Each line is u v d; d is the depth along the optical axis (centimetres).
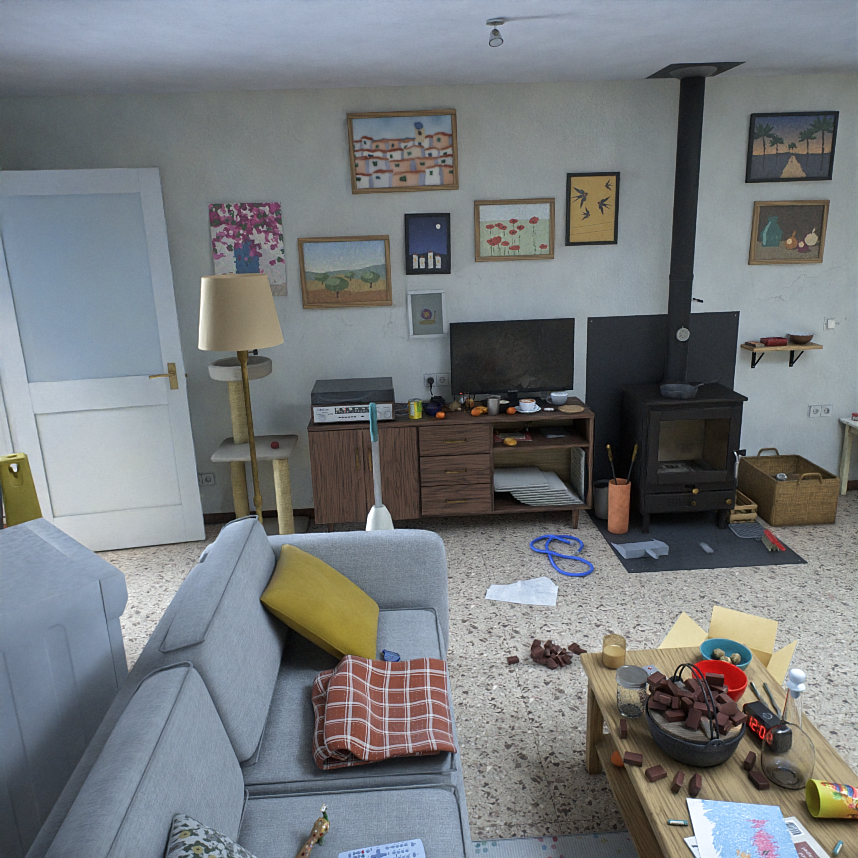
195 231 409.3
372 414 269.0
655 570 375.8
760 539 405.0
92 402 399.0
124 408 404.4
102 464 410.0
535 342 424.1
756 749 190.9
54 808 144.4
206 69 336.9
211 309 255.3
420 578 264.6
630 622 329.5
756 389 451.7
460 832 167.0
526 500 424.3
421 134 400.1
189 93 390.3
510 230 416.3
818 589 352.2
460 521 446.4
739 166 415.4
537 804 229.3
